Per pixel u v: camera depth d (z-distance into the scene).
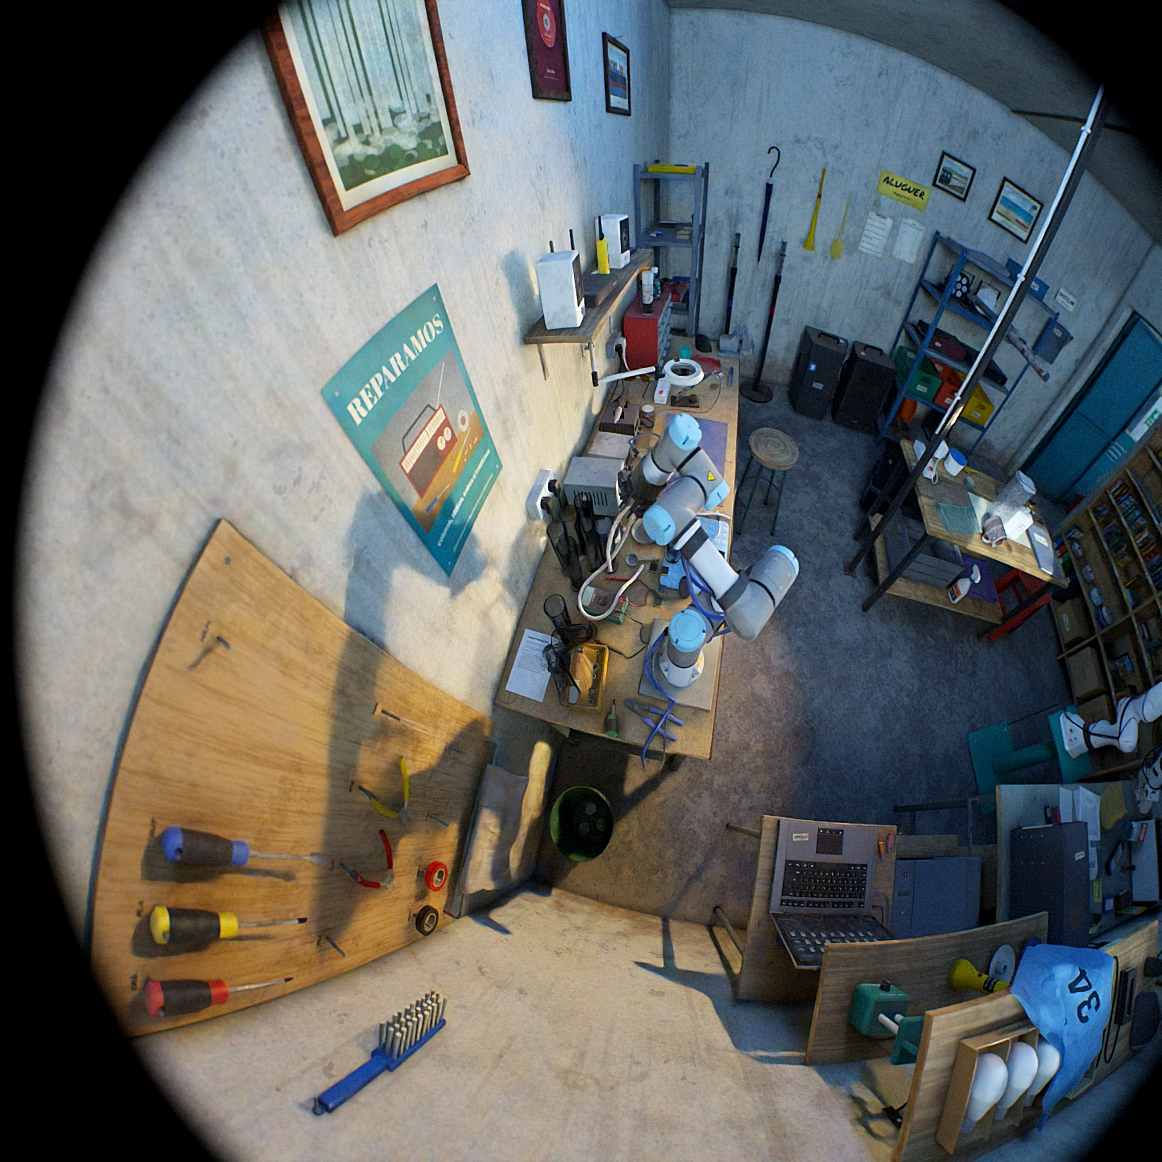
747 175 1.614
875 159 1.245
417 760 0.594
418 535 0.557
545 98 0.450
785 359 2.747
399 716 0.538
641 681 0.949
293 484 0.295
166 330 0.095
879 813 1.475
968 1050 0.189
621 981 0.725
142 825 0.103
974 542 1.252
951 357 1.853
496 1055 0.354
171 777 0.145
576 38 0.416
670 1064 0.432
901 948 0.502
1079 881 0.473
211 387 0.161
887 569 1.796
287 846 0.288
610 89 0.672
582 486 1.093
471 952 0.638
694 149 1.536
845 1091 0.331
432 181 0.319
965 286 1.453
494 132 0.388
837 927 0.681
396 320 0.382
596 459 1.138
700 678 0.950
